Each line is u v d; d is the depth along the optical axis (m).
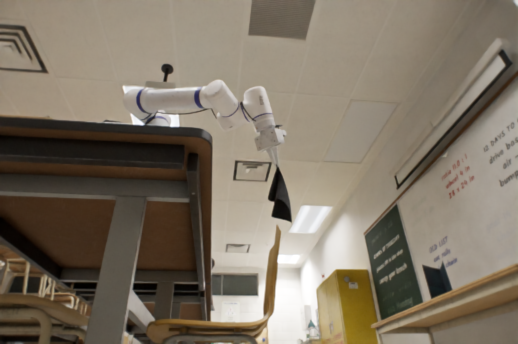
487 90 2.561
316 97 3.665
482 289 1.938
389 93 3.631
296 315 8.040
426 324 3.091
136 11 2.803
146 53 3.152
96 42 3.042
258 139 1.527
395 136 4.138
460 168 2.967
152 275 1.573
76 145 0.759
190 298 1.938
